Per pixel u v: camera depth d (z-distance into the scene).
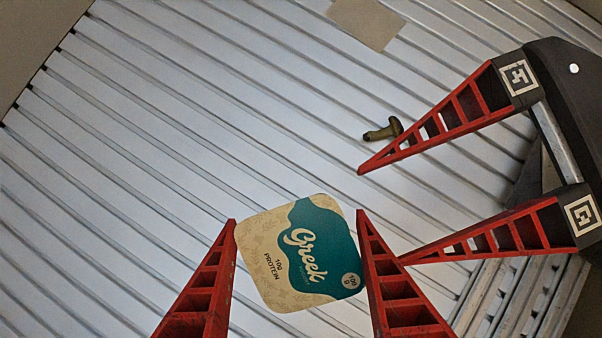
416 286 0.154
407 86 0.530
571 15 0.568
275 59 0.533
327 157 0.518
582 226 0.175
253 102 0.519
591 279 0.556
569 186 0.188
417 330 0.136
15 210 0.479
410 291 0.156
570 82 0.181
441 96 0.528
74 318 0.455
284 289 0.198
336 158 0.506
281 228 0.190
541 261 0.454
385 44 0.542
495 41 0.551
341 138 0.512
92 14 0.547
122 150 0.513
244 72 0.528
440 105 0.196
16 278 0.460
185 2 0.550
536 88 0.188
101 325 0.452
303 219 0.187
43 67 0.593
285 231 0.190
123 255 0.473
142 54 0.531
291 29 0.544
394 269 0.168
